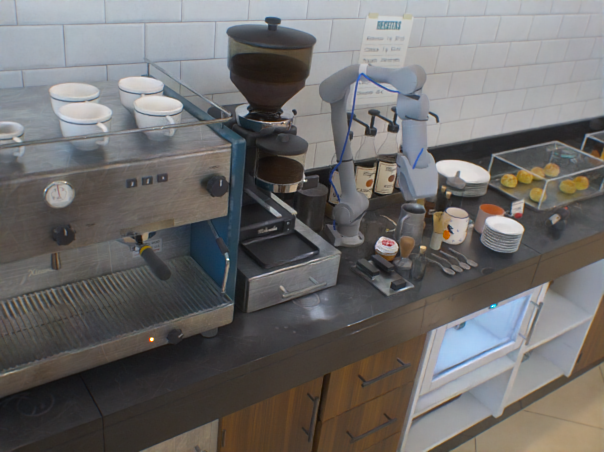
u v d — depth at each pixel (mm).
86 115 1163
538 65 2610
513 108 2644
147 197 1175
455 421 2360
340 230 1865
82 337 1273
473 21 2259
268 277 1498
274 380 1447
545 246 1997
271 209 1549
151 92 1270
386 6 1992
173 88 1690
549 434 2546
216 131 1282
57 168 1055
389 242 1805
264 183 1480
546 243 2016
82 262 1349
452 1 2152
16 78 1448
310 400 1626
